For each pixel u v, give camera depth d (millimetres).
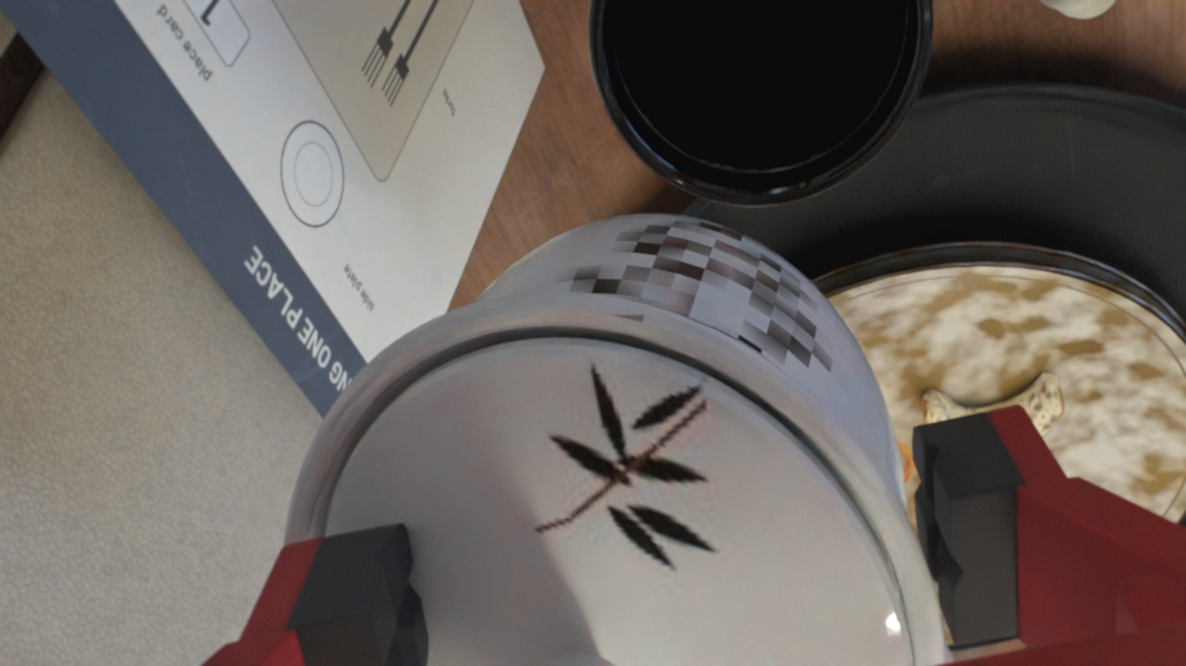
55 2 200
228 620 354
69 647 297
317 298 264
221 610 352
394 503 132
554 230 428
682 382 119
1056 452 503
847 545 123
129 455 328
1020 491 119
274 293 250
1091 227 432
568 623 129
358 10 280
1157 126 400
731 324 134
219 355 373
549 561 127
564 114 391
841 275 414
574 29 368
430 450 128
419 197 305
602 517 124
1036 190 418
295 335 257
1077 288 412
